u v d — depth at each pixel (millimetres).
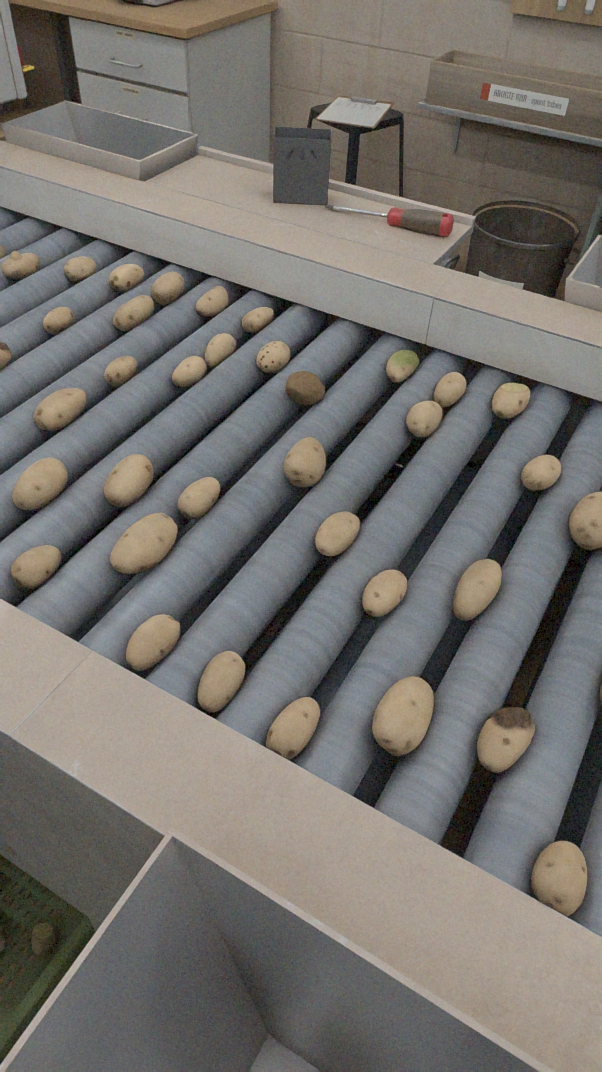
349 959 439
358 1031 526
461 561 797
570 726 660
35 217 1335
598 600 763
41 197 1297
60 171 1293
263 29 2982
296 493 1173
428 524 1128
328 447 958
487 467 913
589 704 682
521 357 1020
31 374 1019
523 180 2913
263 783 526
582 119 2482
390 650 709
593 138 2488
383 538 814
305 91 3137
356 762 638
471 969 449
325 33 2956
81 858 673
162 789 520
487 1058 420
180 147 1335
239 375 1033
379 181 3210
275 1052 687
